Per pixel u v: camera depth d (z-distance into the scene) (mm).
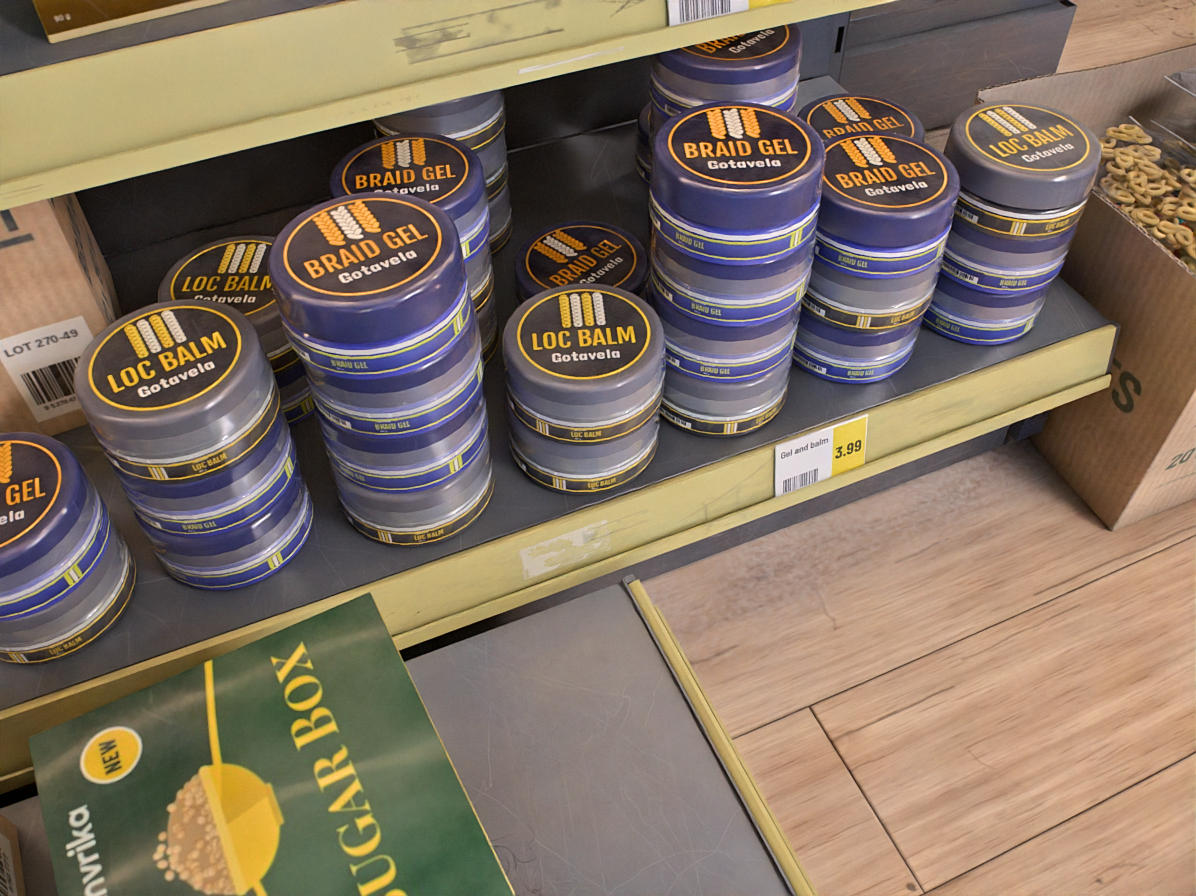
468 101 644
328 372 473
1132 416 724
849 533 786
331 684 395
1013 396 675
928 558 770
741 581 759
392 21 408
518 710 540
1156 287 666
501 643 566
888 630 729
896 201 560
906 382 654
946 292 658
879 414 633
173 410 462
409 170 586
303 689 394
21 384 599
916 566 765
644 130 773
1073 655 713
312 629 412
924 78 1053
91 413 465
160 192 737
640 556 610
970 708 688
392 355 463
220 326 500
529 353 548
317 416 528
